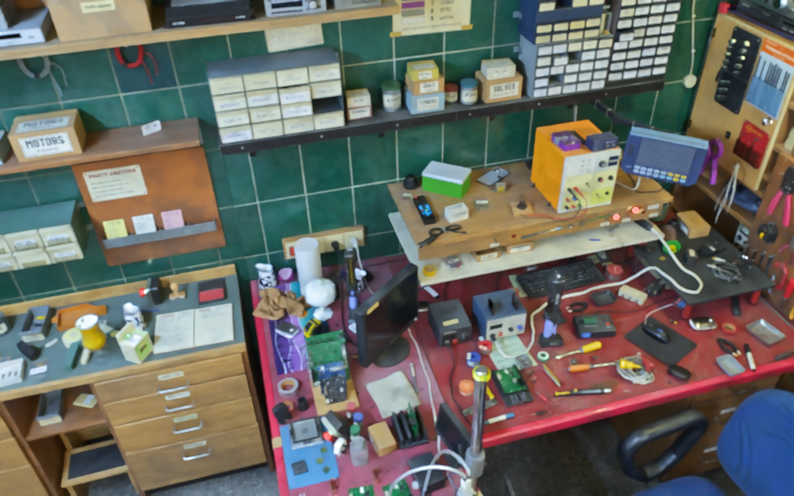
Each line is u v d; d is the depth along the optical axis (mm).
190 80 2367
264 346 2624
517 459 3091
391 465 2173
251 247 2850
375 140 2701
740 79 2655
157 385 2549
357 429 2205
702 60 2889
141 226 2626
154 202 2593
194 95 2402
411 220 2616
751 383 2562
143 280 2804
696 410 2392
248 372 2662
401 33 2460
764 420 2211
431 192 2775
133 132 2361
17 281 2659
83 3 1891
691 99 2999
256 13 2093
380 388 2426
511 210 2651
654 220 3216
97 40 1937
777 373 2479
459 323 2561
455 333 2559
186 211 2653
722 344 2543
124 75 2297
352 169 2753
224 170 2609
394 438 2258
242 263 2893
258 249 2866
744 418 2281
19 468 2618
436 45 2528
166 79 2343
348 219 2896
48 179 2445
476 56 2598
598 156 2498
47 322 2652
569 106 2846
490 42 2578
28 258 2420
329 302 2660
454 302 2658
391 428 2291
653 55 2627
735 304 2729
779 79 2472
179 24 1995
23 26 1920
